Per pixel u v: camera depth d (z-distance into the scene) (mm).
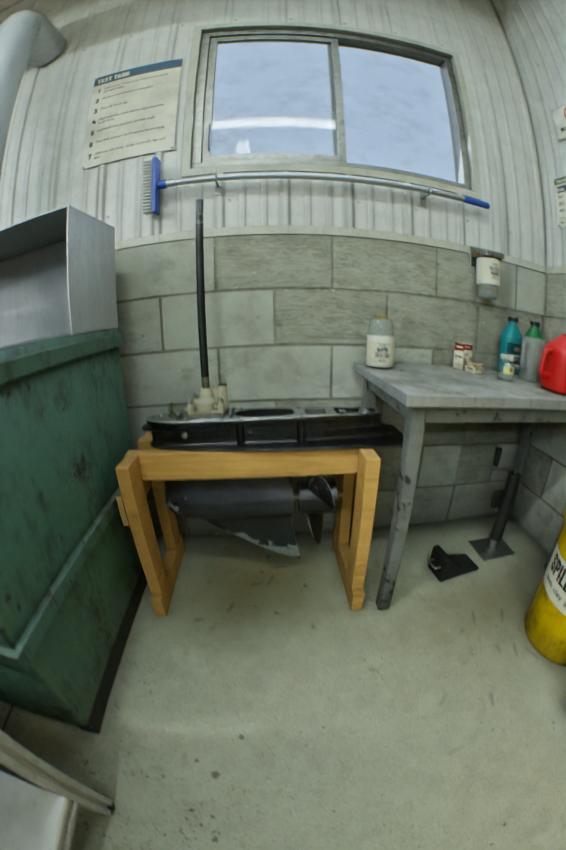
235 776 541
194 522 1435
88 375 799
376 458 880
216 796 485
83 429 779
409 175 959
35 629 462
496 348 1219
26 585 489
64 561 640
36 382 569
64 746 522
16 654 393
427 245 1054
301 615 1056
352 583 1047
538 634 783
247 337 1159
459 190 958
